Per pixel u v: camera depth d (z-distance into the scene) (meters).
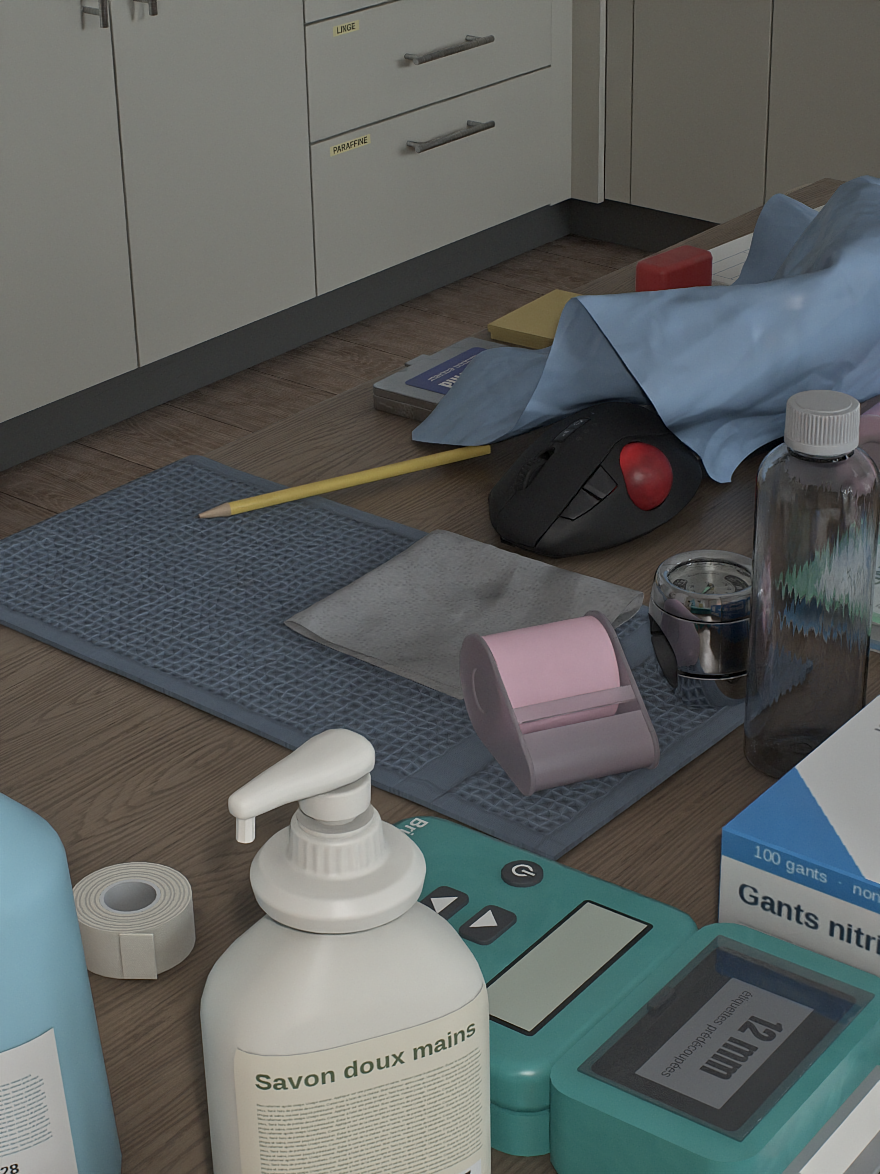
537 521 1.085
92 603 1.054
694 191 4.027
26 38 3.087
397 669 0.984
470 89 3.868
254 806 0.566
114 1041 0.766
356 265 3.762
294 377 3.672
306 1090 0.599
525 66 3.970
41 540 1.114
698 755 0.925
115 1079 0.748
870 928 0.734
